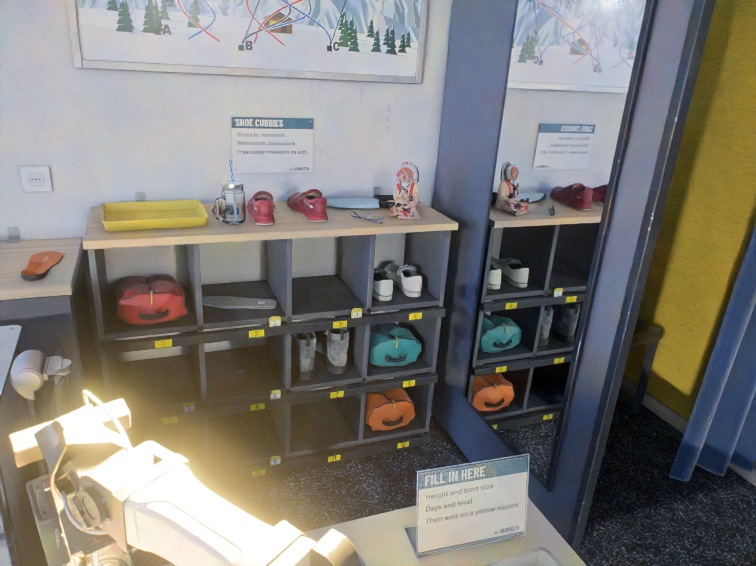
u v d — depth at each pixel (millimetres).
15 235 1945
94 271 1718
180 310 1899
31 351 1287
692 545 2066
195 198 2115
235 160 2112
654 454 2542
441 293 2197
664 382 2791
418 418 2473
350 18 2071
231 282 2250
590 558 1983
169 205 1986
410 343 2280
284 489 2201
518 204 1861
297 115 2139
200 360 1943
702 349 2582
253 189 2179
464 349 2296
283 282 2002
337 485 2239
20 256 1802
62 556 658
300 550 448
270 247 2170
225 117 2052
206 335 1891
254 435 2302
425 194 2447
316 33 2048
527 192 1812
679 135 1325
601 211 1523
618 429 2701
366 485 2249
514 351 1945
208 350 2318
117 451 595
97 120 1913
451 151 2271
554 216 1701
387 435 2357
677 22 1286
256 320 1963
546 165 1716
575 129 1590
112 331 1816
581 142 1573
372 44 2131
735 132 2360
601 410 1599
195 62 1943
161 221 1785
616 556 1998
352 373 2229
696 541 2085
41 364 1274
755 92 2271
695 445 1947
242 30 1959
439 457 2433
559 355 1728
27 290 1587
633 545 2049
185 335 1884
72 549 650
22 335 1634
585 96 1545
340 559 443
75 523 583
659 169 1357
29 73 1800
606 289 1551
